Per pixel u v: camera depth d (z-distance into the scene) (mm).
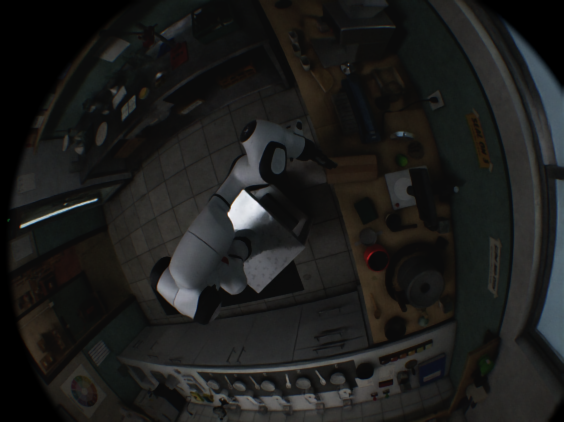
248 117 1642
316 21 668
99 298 2478
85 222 1693
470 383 664
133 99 809
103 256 2286
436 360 1138
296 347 1456
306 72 796
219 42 708
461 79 416
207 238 445
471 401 593
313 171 1756
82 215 1640
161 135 1529
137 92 799
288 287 2092
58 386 576
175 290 469
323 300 1961
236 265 850
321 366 1236
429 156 870
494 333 632
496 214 554
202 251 439
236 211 1118
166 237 2058
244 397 1339
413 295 894
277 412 1458
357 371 1164
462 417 812
